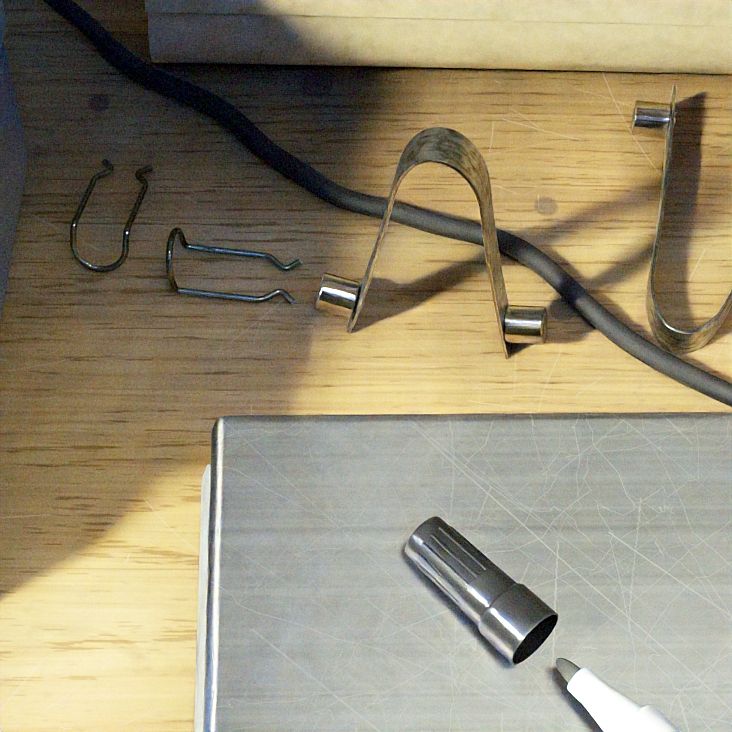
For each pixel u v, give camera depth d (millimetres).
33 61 693
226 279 647
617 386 627
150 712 570
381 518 503
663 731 458
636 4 657
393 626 488
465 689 480
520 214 661
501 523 503
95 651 580
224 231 656
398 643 486
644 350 626
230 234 656
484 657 484
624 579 495
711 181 668
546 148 675
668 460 512
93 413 621
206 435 617
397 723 475
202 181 667
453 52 668
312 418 519
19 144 642
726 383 620
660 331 630
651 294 631
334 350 633
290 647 485
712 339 636
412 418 519
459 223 651
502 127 679
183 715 570
